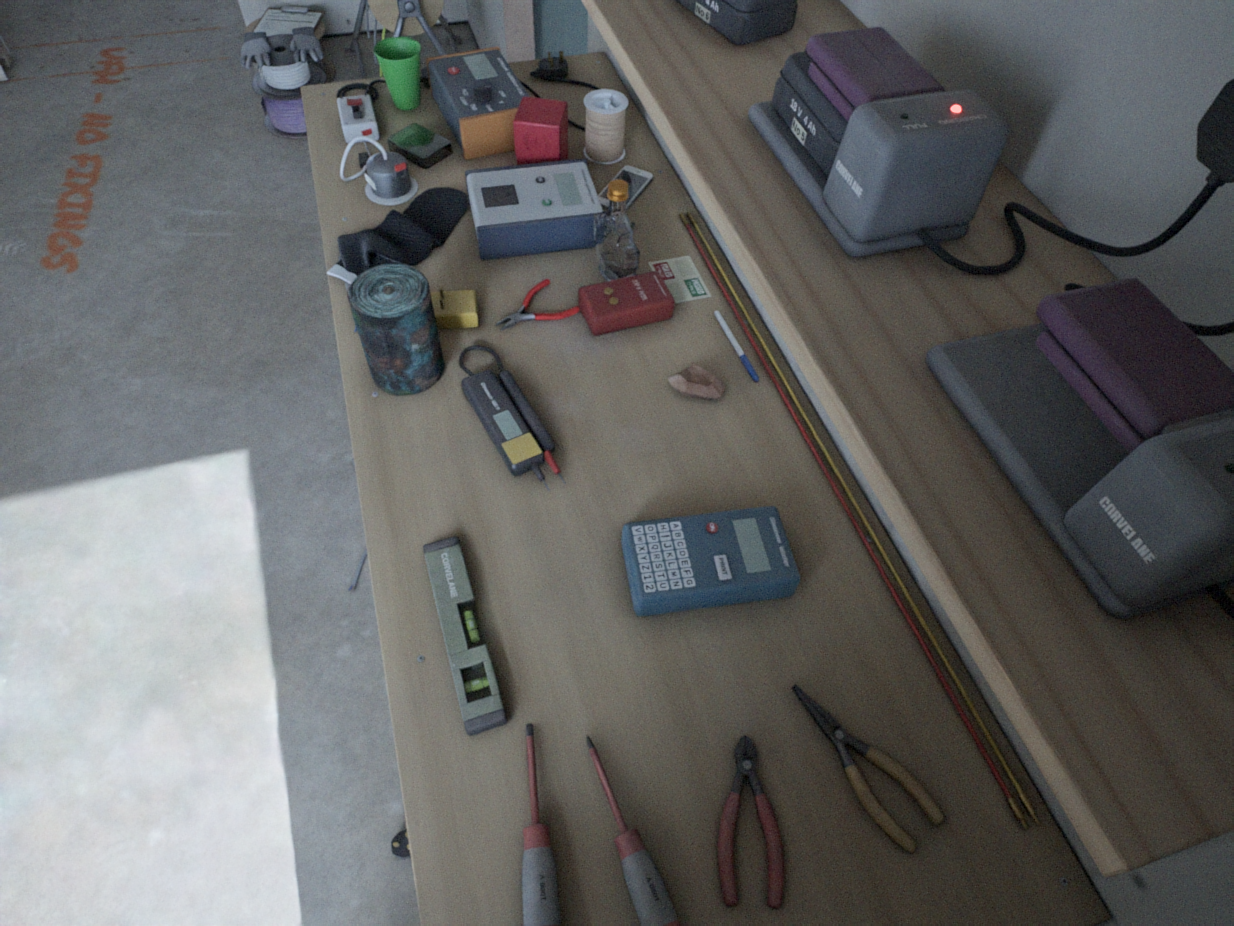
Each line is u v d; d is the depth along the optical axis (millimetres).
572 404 1074
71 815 1520
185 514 1923
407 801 768
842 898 734
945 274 576
